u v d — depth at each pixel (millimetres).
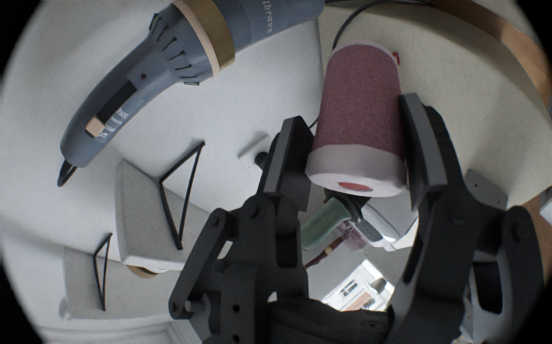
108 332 403
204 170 304
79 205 149
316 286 1023
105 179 173
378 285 918
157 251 141
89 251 192
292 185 61
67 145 62
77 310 81
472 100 99
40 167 75
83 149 72
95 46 78
